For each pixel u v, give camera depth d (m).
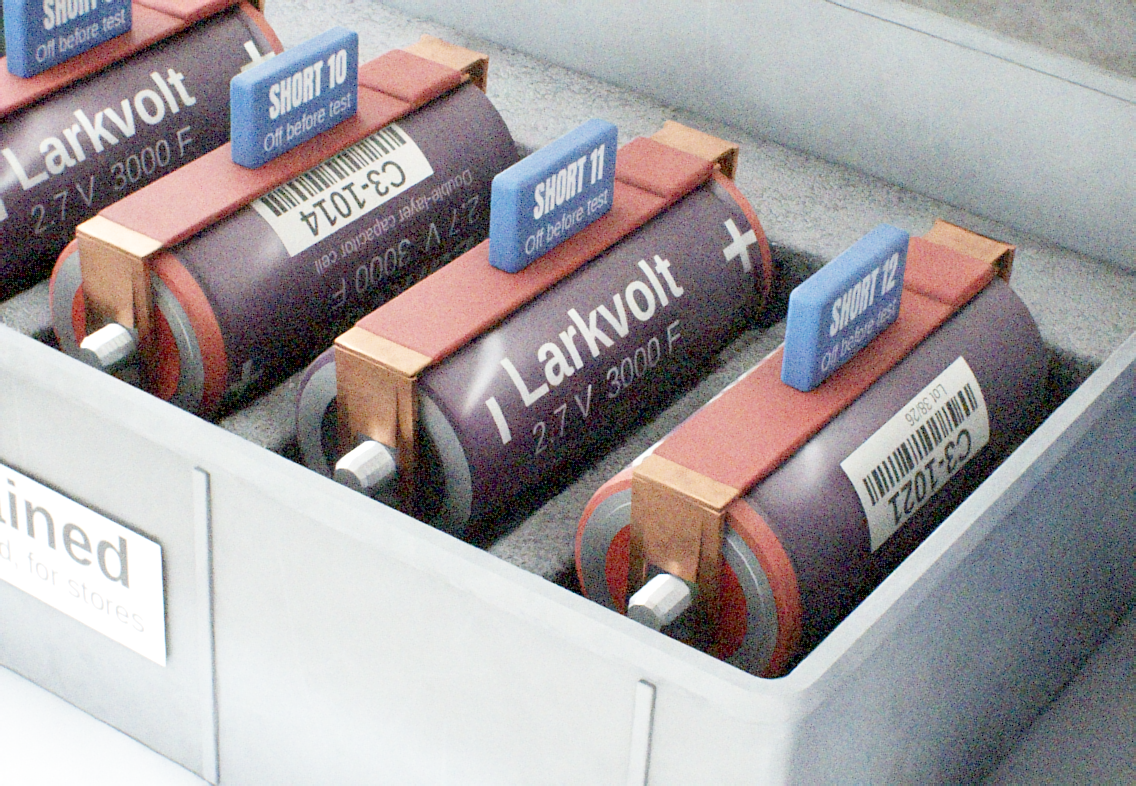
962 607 0.542
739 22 0.778
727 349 0.740
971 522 0.527
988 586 0.553
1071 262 0.733
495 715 0.521
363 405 0.619
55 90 0.721
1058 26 0.897
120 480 0.560
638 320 0.663
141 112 0.739
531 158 0.643
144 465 0.553
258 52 0.776
